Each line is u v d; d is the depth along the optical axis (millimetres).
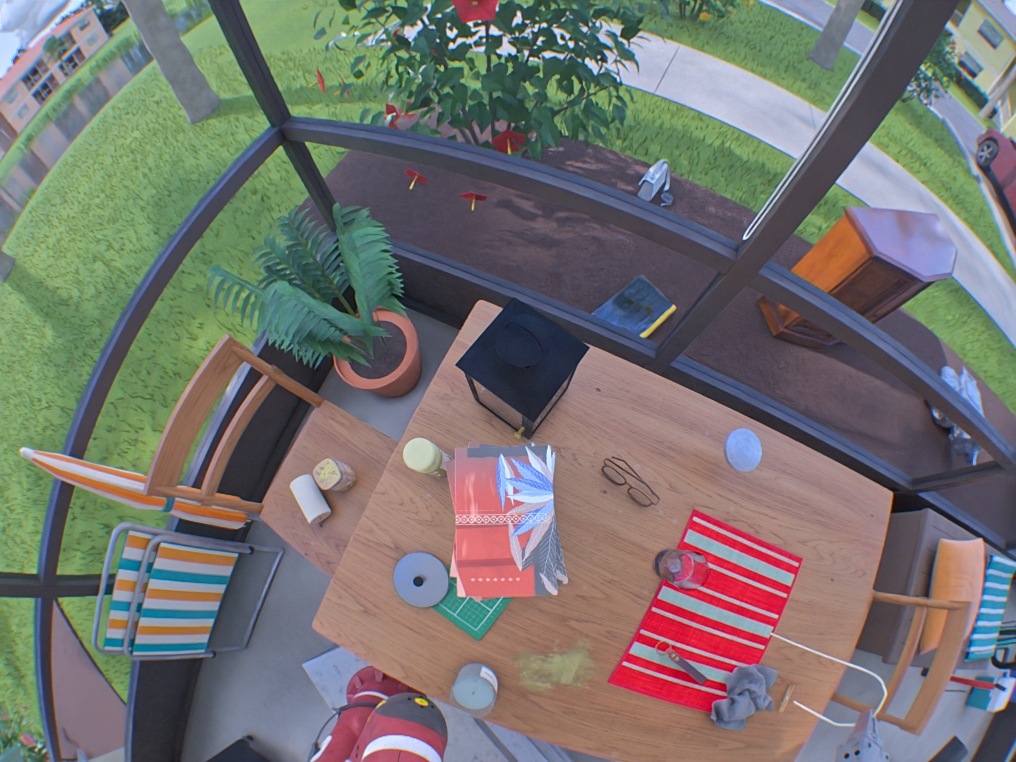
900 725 426
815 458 731
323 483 872
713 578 656
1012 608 950
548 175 688
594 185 681
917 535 834
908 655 578
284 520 937
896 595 749
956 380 1347
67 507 489
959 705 792
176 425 635
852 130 307
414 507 706
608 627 633
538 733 559
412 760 303
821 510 692
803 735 507
